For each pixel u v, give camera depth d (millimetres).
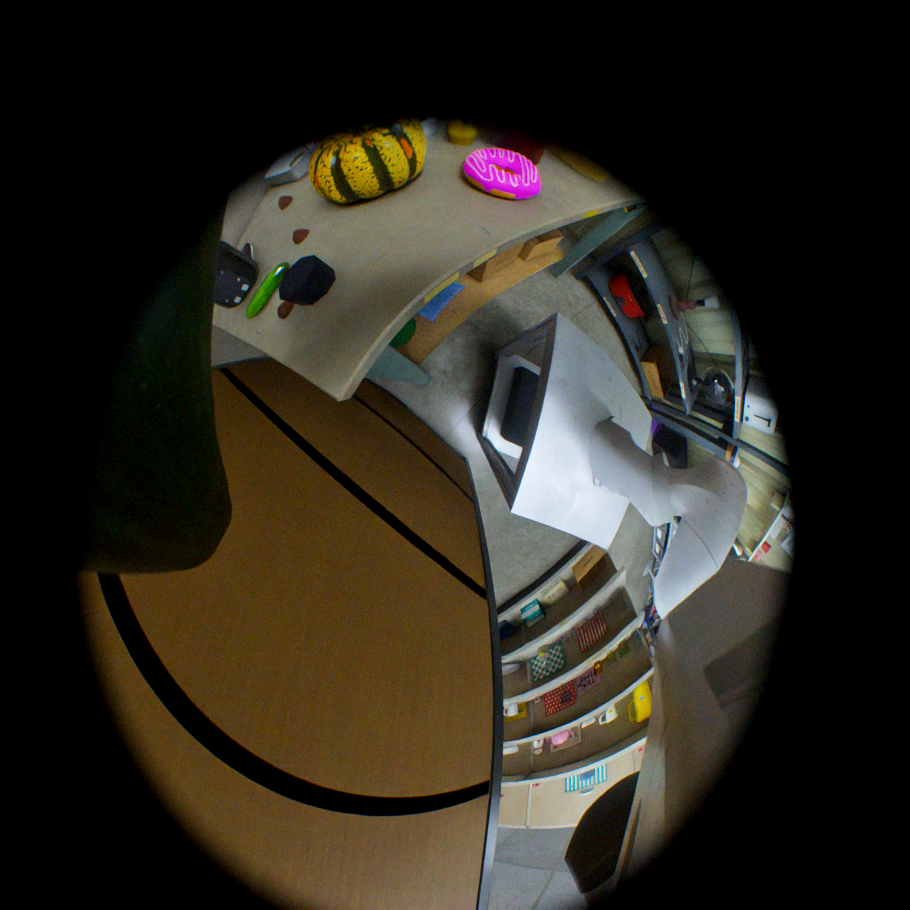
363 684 143
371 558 241
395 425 575
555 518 418
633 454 171
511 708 977
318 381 150
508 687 1294
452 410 905
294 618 131
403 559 282
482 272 260
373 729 116
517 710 954
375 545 258
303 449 241
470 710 195
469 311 455
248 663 70
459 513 519
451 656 237
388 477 373
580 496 376
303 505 200
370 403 550
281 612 123
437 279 82
